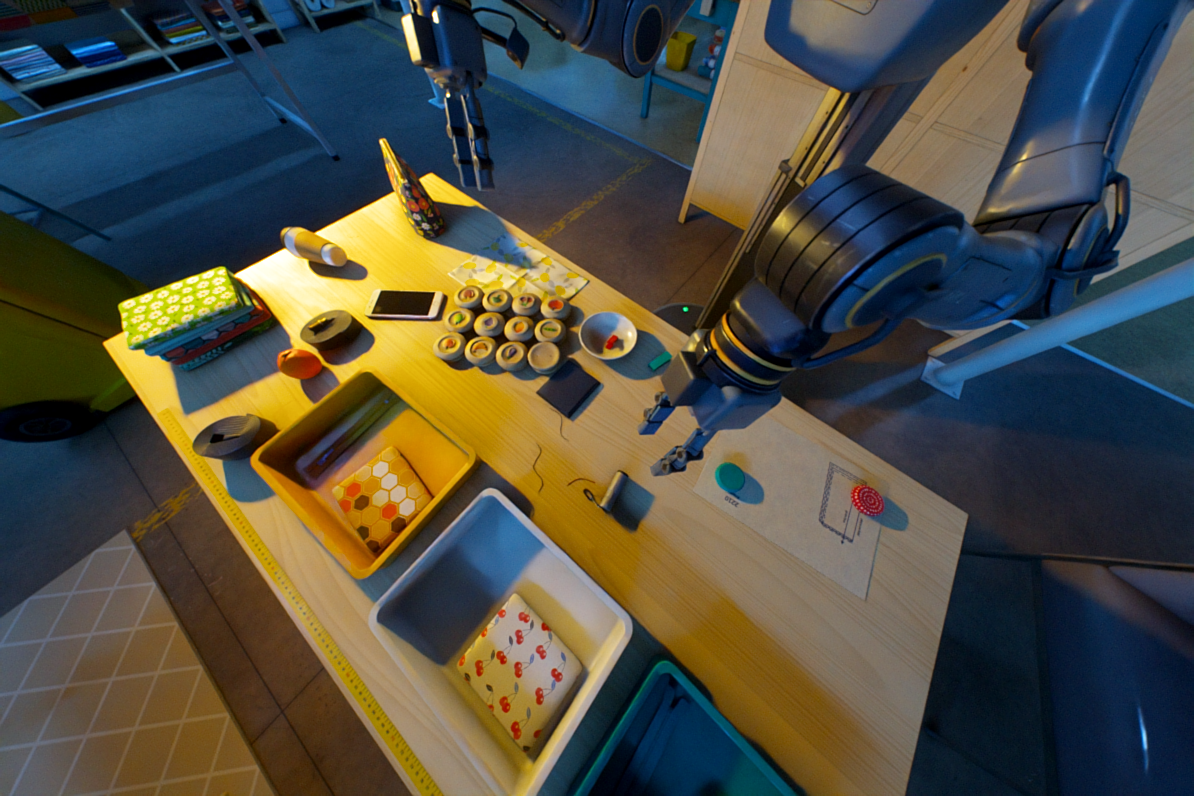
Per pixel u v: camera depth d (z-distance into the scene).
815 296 0.139
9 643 0.958
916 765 0.927
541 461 0.490
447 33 0.310
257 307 0.550
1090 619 0.775
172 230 1.772
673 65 2.306
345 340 0.566
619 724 0.328
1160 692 0.668
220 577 1.059
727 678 0.382
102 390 1.239
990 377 1.561
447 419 0.514
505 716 0.345
